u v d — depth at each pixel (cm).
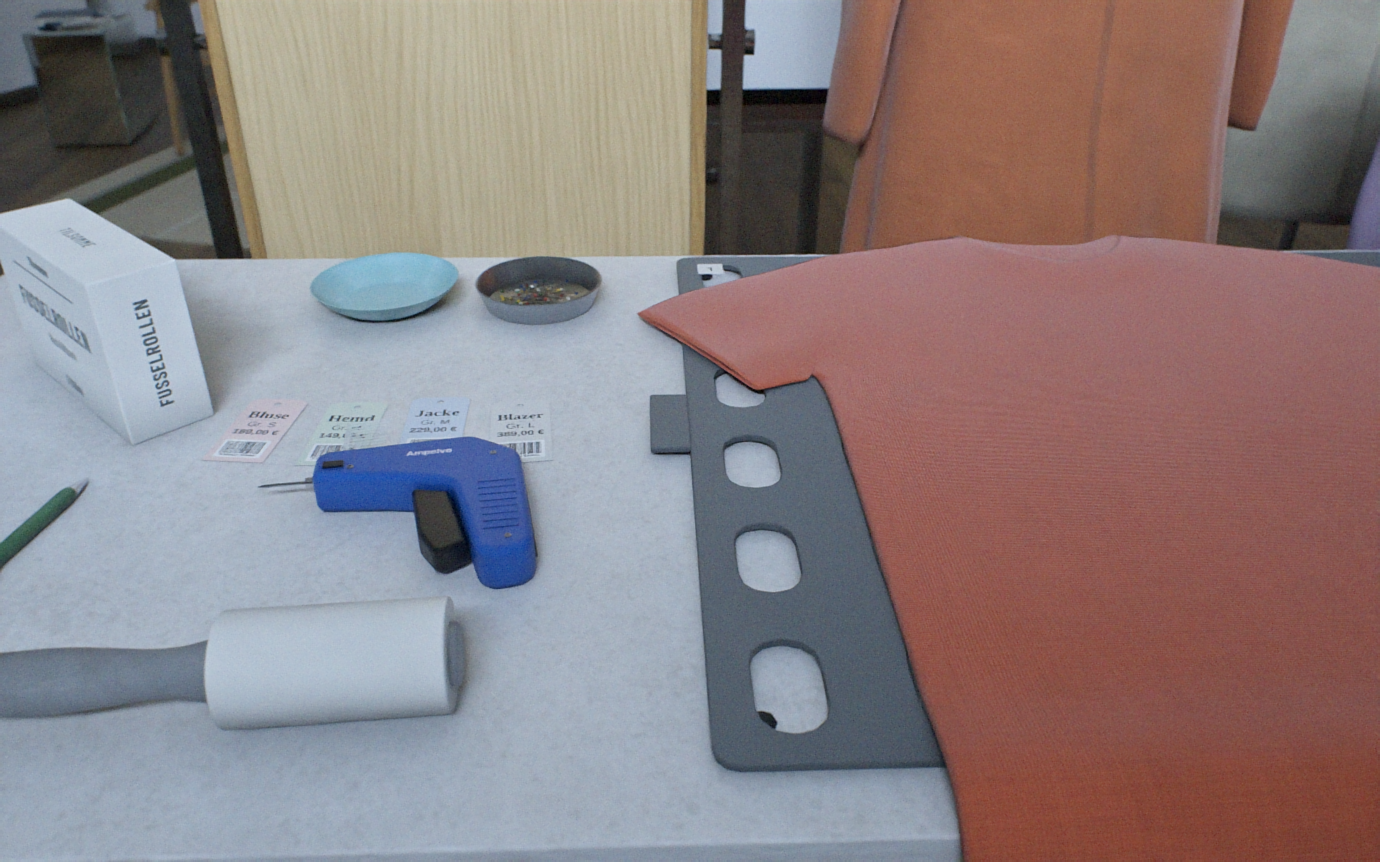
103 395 69.0
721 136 125.9
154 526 61.2
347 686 45.6
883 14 113.8
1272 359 77.5
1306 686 48.8
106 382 67.4
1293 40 163.7
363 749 47.0
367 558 58.8
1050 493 62.4
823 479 64.4
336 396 74.5
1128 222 119.3
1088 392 73.1
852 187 130.0
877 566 57.2
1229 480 63.7
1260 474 64.3
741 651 51.4
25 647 52.5
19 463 66.8
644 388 75.8
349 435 65.7
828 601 54.6
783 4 161.7
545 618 54.6
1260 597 54.4
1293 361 77.3
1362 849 42.9
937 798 44.9
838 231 362.7
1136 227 119.9
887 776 45.9
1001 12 111.8
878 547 58.3
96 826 43.4
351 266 90.4
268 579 57.1
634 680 50.8
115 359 65.9
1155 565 56.6
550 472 66.3
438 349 80.9
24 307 74.7
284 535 60.5
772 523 60.5
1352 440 67.8
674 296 89.7
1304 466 65.1
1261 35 122.2
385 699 46.1
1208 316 83.8
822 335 80.6
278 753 46.8
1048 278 89.9
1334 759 44.5
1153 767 44.3
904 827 43.7
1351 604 54.0
